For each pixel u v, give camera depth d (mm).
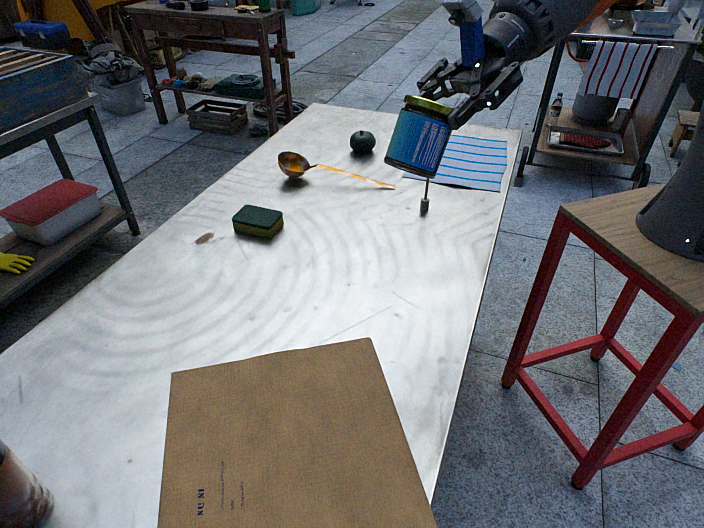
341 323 770
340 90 4175
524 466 1438
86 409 649
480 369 1729
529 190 2743
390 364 702
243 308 801
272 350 727
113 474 576
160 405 652
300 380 674
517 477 1411
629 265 1021
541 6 572
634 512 1331
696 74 3317
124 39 4412
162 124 3606
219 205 1066
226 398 653
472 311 787
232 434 610
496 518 1321
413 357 712
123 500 551
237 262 901
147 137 3418
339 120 1450
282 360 701
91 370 702
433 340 738
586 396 1632
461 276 859
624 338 1839
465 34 579
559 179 2840
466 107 560
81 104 1935
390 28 5981
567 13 584
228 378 680
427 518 526
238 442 601
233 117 3388
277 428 613
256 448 594
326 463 577
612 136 2821
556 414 1427
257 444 598
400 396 657
